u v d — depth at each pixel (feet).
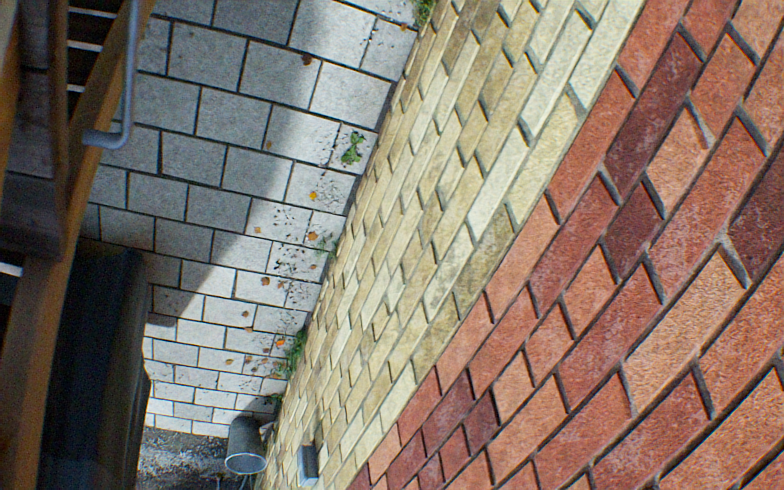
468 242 3.396
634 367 1.922
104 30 2.474
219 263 5.945
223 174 5.144
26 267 1.372
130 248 4.777
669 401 1.705
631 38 2.092
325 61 4.569
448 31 3.981
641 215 1.987
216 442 8.975
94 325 4.290
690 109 1.759
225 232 5.654
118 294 4.469
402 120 4.729
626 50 2.125
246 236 5.762
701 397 1.556
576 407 2.260
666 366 1.751
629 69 2.106
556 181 2.590
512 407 2.716
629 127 2.094
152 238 5.458
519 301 2.792
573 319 2.348
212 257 5.858
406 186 4.454
